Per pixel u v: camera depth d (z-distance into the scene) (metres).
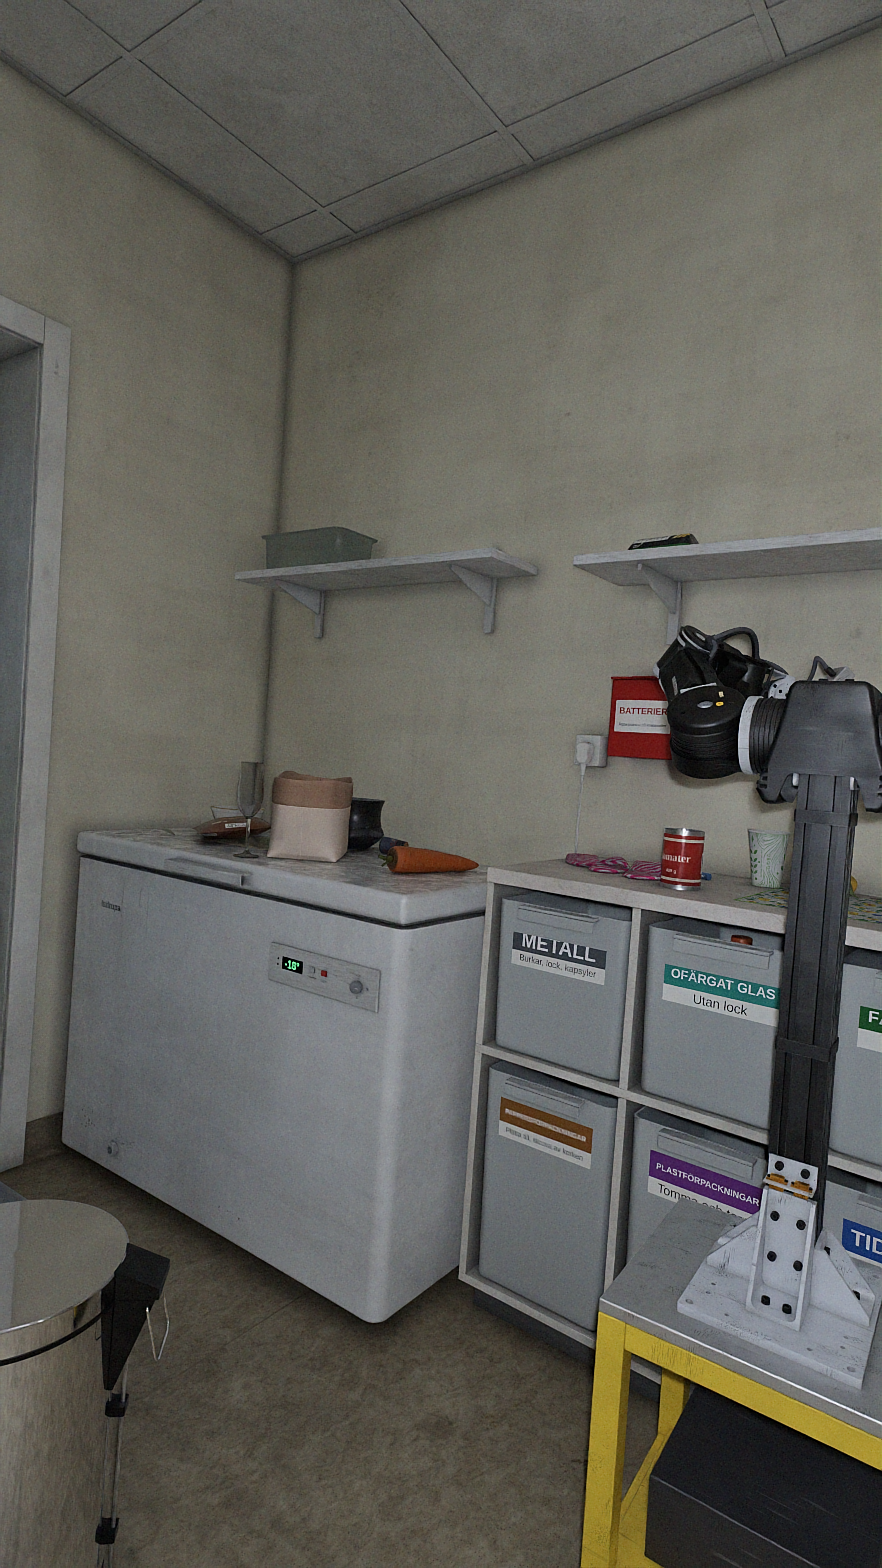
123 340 2.289
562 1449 1.441
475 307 2.315
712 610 1.923
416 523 2.422
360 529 2.546
